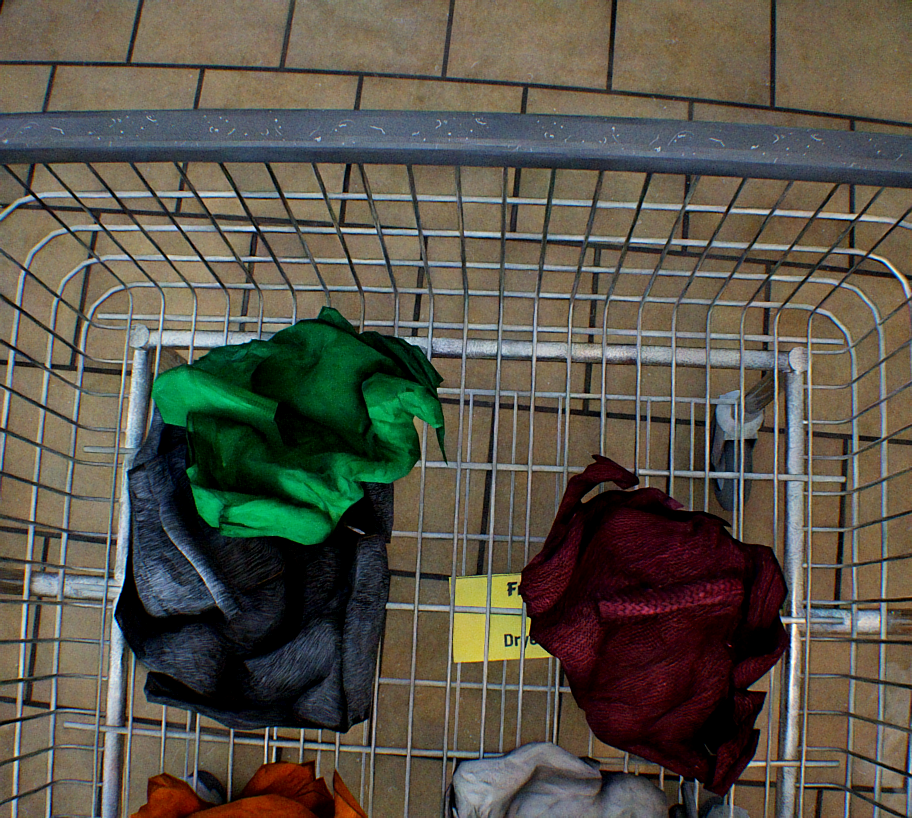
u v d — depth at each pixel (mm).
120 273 1384
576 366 1340
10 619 1317
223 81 1422
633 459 1319
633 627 822
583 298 930
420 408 737
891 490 1300
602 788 830
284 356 780
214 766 1279
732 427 1186
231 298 1372
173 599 835
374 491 874
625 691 815
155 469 843
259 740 896
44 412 877
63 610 1317
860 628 910
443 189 1384
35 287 1386
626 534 846
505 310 1355
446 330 1354
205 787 1173
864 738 1253
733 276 872
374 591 830
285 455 767
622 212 1369
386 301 1363
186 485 849
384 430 742
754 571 848
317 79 1416
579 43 1410
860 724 1256
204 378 727
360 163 706
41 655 1309
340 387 759
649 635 819
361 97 1409
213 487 770
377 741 1277
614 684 823
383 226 1379
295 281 1372
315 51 1423
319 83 1415
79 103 1426
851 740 861
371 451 765
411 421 746
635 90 1396
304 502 754
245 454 761
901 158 665
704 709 816
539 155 681
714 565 829
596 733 828
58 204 1403
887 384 1321
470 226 1374
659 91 1394
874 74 1388
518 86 1403
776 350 928
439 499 1321
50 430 1354
